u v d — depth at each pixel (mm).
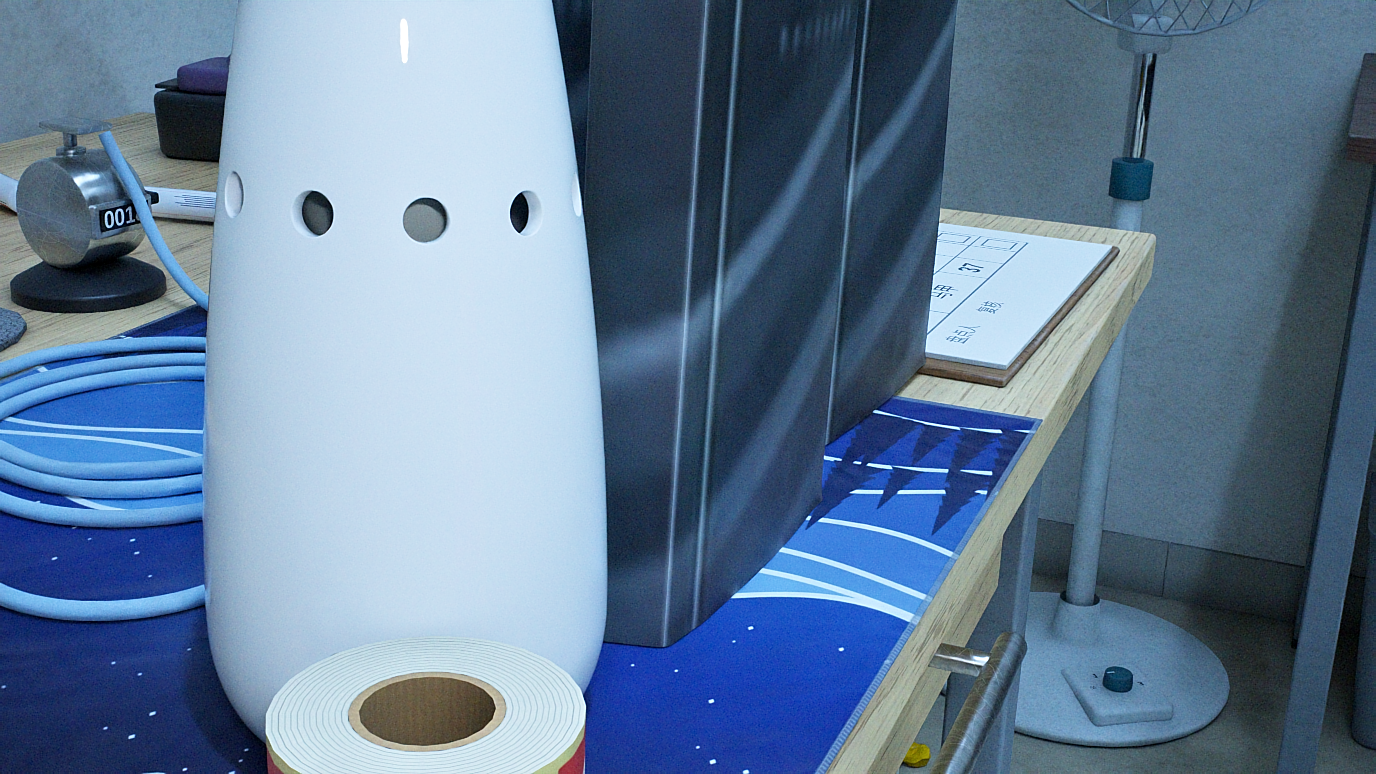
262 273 327
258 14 321
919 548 489
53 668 406
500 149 325
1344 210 2070
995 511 538
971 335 672
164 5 1137
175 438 550
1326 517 1607
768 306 436
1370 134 1464
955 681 923
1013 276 760
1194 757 1908
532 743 301
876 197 552
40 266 698
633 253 393
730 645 429
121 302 687
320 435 329
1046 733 1921
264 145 323
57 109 1059
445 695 324
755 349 433
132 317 678
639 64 378
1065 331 704
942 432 580
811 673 416
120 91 1110
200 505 488
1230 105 2084
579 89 480
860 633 437
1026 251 804
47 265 698
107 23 1088
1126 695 1952
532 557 347
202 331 658
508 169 327
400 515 332
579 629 365
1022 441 575
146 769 366
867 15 514
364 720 314
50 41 1044
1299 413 2162
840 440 570
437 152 318
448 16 315
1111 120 2144
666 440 407
